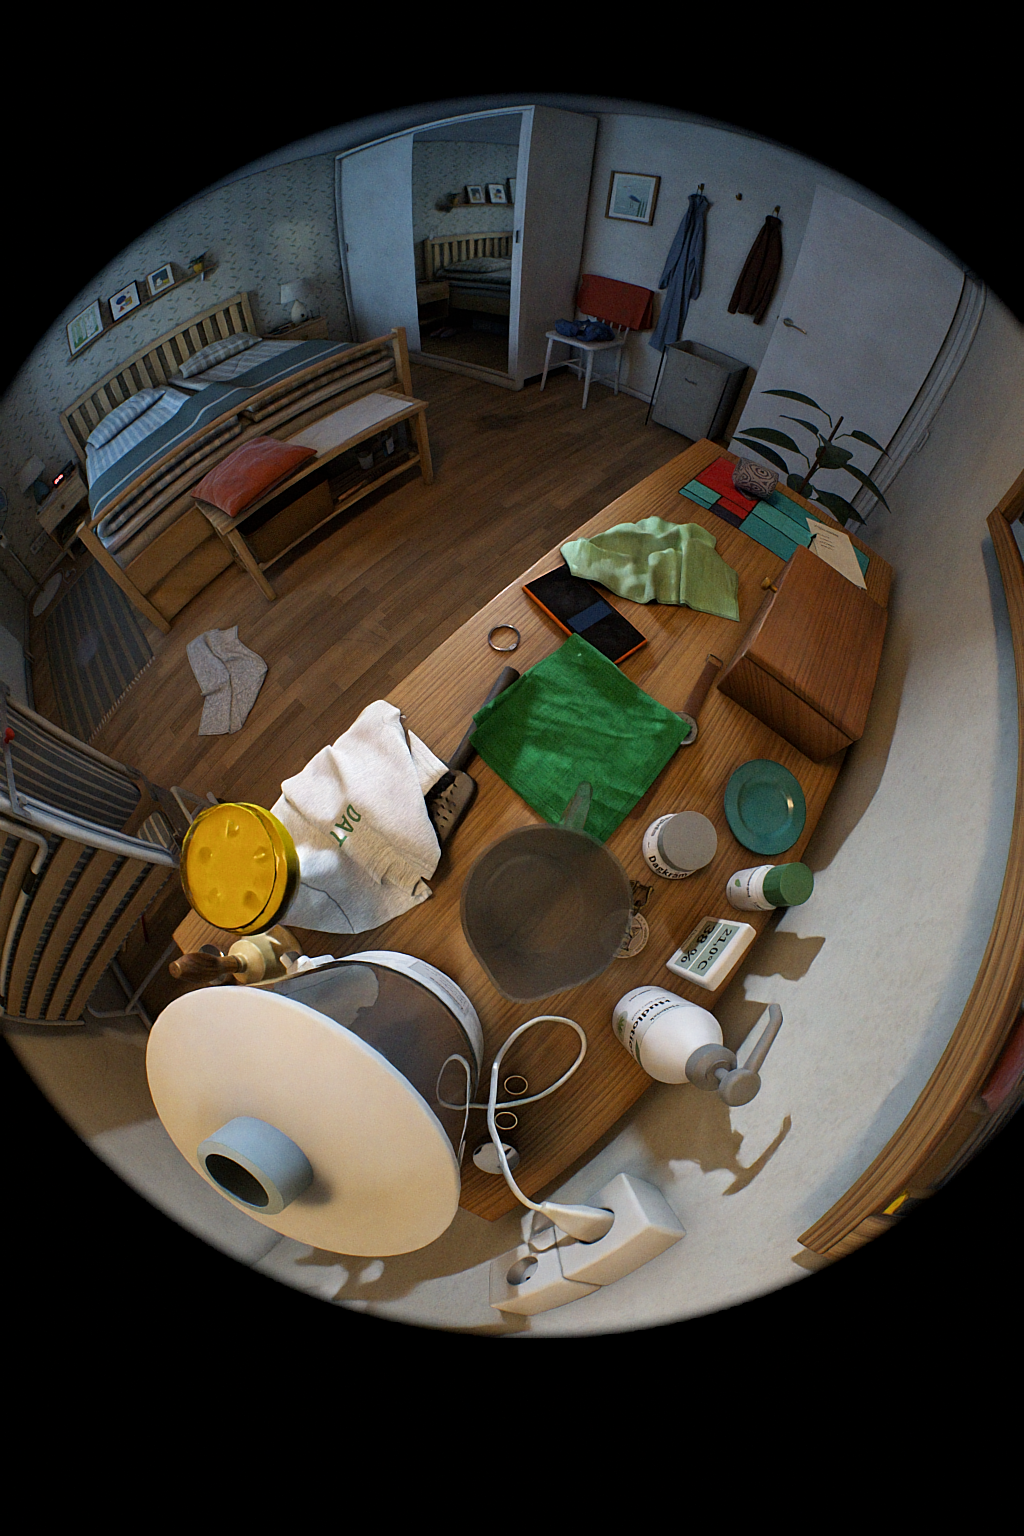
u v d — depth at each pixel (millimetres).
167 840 795
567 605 522
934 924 186
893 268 590
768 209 806
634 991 350
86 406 1166
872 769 412
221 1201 329
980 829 191
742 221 978
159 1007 877
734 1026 316
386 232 1584
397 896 383
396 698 470
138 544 1151
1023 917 97
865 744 465
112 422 1285
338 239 1694
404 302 2162
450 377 2472
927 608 458
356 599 1584
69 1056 336
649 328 1954
